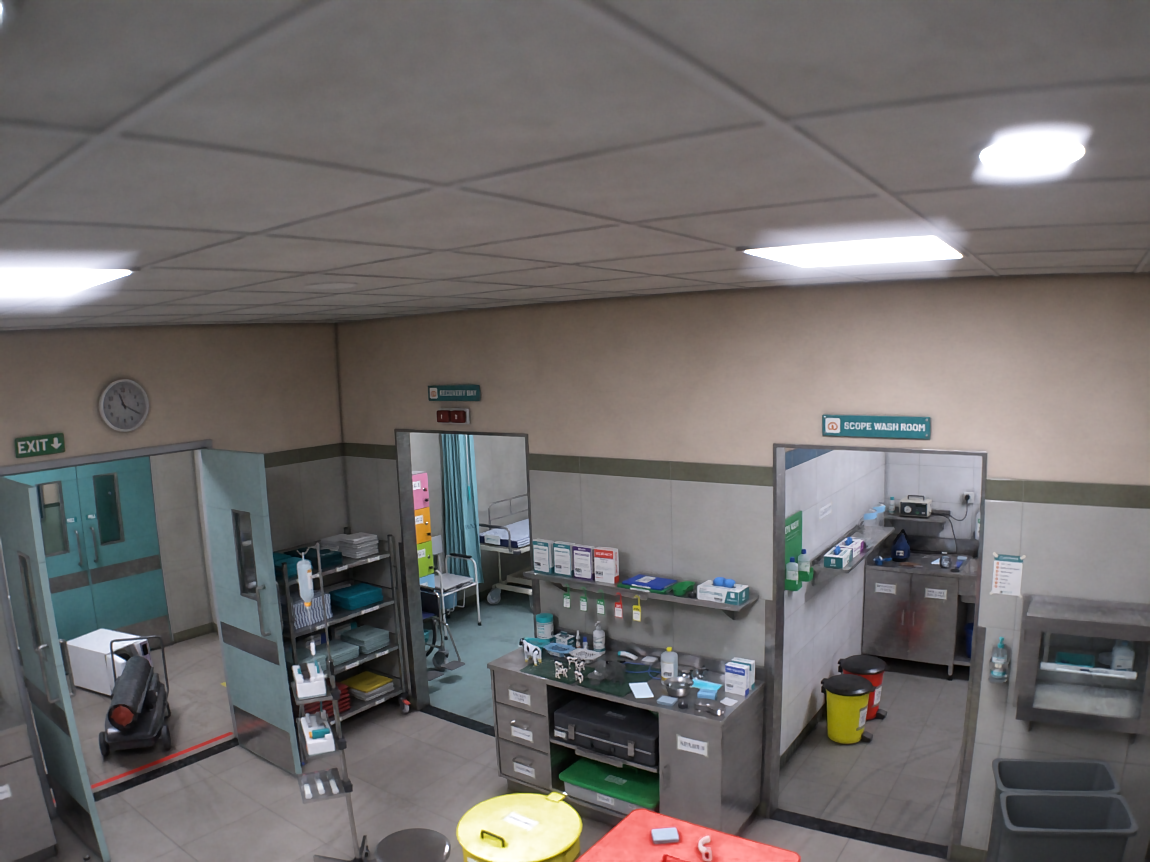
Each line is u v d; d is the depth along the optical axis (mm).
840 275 3226
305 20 600
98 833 3561
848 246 2232
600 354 4460
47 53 578
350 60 710
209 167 1055
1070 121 909
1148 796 2994
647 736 3933
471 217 1644
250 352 5161
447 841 3233
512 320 4793
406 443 5564
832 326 3693
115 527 7417
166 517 6995
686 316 4129
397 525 5589
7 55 563
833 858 3716
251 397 5183
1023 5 580
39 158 881
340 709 5242
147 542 6831
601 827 4156
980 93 828
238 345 5080
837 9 623
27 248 1498
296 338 5470
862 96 867
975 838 3487
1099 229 1810
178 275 2255
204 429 4893
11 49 553
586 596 4695
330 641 5475
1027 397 3218
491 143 1059
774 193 1472
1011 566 3317
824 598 5192
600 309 4426
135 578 6726
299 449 5521
